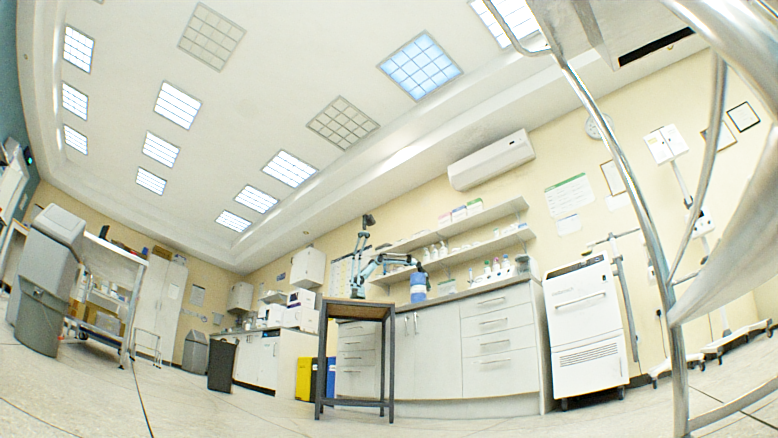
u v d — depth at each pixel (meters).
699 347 1.088
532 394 1.477
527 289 1.744
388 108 3.172
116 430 0.374
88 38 1.761
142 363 2.670
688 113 1.583
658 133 1.541
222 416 1.070
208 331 5.515
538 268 2.110
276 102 3.060
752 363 0.399
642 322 1.498
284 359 3.334
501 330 1.752
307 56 2.594
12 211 2.202
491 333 1.791
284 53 2.543
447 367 1.895
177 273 4.992
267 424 1.139
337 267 4.175
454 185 3.073
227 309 5.920
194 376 3.497
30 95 1.685
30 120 2.011
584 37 0.493
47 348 0.607
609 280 1.364
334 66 2.709
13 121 1.606
